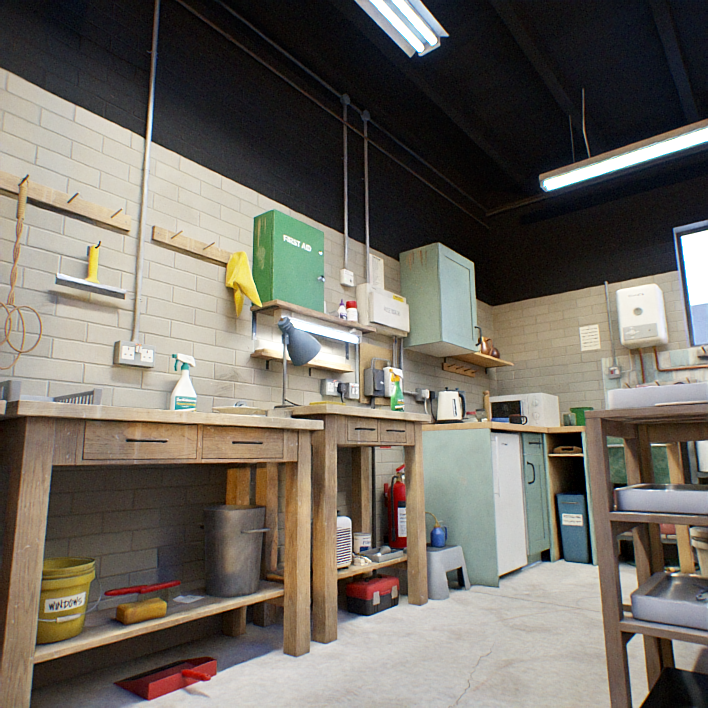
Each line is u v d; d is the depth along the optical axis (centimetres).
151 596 181.7
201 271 238.3
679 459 219.7
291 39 307.5
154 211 223.5
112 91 215.3
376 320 318.2
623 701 129.3
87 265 198.6
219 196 251.7
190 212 237.6
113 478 196.3
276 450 198.2
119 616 162.6
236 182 261.1
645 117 388.9
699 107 378.3
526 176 450.8
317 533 216.2
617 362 408.6
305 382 281.3
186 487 219.1
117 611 164.1
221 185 253.4
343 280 312.4
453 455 320.3
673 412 131.1
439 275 346.7
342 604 262.6
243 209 262.4
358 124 350.3
